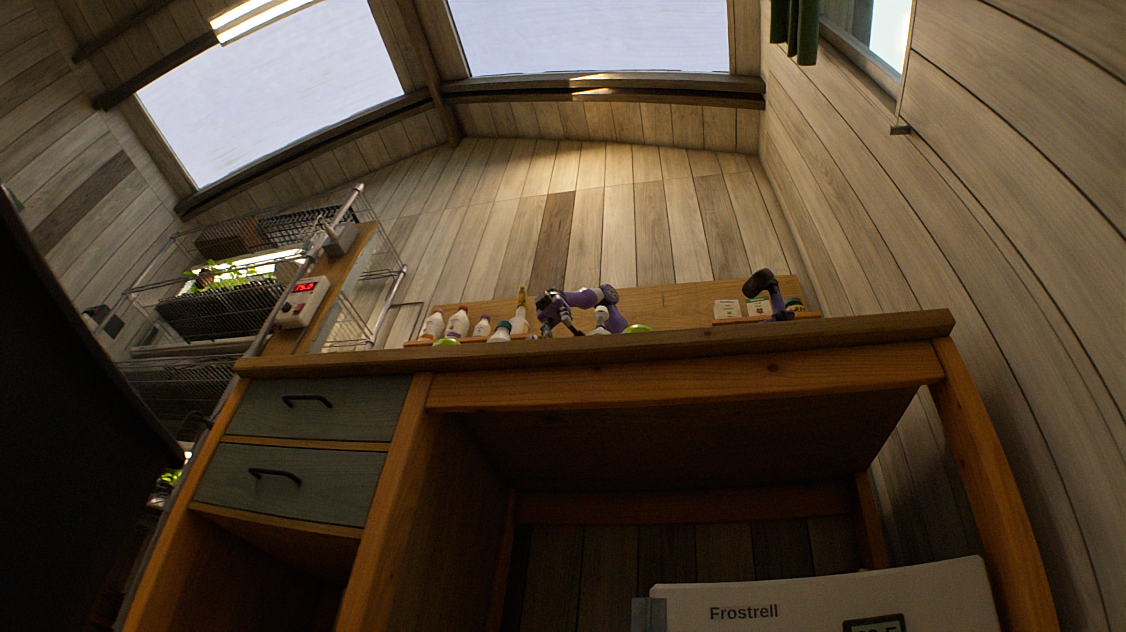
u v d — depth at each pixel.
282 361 0.908
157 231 2.465
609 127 2.453
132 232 2.289
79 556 0.259
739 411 0.845
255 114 2.533
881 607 0.463
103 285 2.100
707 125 2.166
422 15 2.435
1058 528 0.415
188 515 0.742
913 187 0.791
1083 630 0.330
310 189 2.934
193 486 0.769
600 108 2.391
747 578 0.989
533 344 0.788
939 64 0.620
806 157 1.435
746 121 2.048
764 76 1.790
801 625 0.479
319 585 1.076
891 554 0.926
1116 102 0.292
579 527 1.171
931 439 0.781
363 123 2.775
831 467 0.992
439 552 0.815
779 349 0.707
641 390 0.722
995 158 0.530
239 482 0.762
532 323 1.680
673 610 0.531
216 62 2.252
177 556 0.700
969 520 0.631
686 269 1.720
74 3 1.664
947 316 0.631
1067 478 0.410
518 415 0.926
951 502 0.695
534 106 2.582
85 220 1.983
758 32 1.723
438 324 1.674
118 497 0.306
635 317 1.593
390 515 0.662
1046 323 0.461
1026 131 0.452
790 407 0.823
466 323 1.661
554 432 0.963
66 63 1.755
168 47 2.058
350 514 0.678
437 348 0.832
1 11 1.309
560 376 0.776
